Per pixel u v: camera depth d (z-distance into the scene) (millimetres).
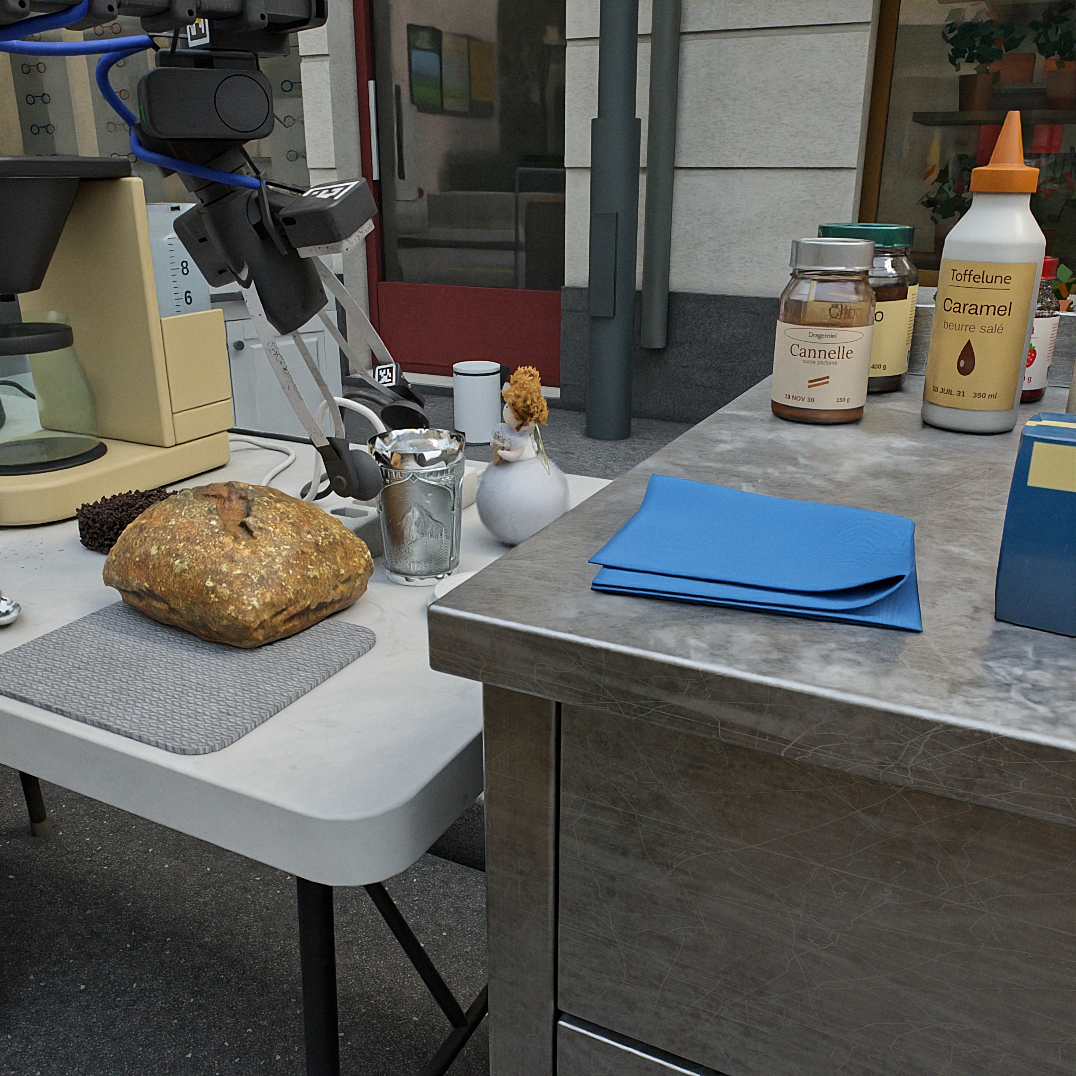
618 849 419
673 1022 436
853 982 388
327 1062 727
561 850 434
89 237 956
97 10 489
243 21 547
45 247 893
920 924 367
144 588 666
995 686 334
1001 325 633
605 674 368
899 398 769
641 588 401
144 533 676
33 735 589
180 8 515
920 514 505
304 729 574
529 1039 481
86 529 833
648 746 396
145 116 581
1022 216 621
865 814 363
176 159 624
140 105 598
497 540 872
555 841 437
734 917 404
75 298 991
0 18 474
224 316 2917
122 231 935
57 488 894
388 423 807
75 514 914
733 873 397
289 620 667
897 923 371
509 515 822
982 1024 368
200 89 574
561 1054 474
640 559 423
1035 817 312
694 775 391
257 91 588
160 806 554
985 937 356
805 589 388
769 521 466
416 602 745
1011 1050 366
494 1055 496
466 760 564
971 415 656
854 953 383
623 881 424
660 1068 448
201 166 626
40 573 797
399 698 608
